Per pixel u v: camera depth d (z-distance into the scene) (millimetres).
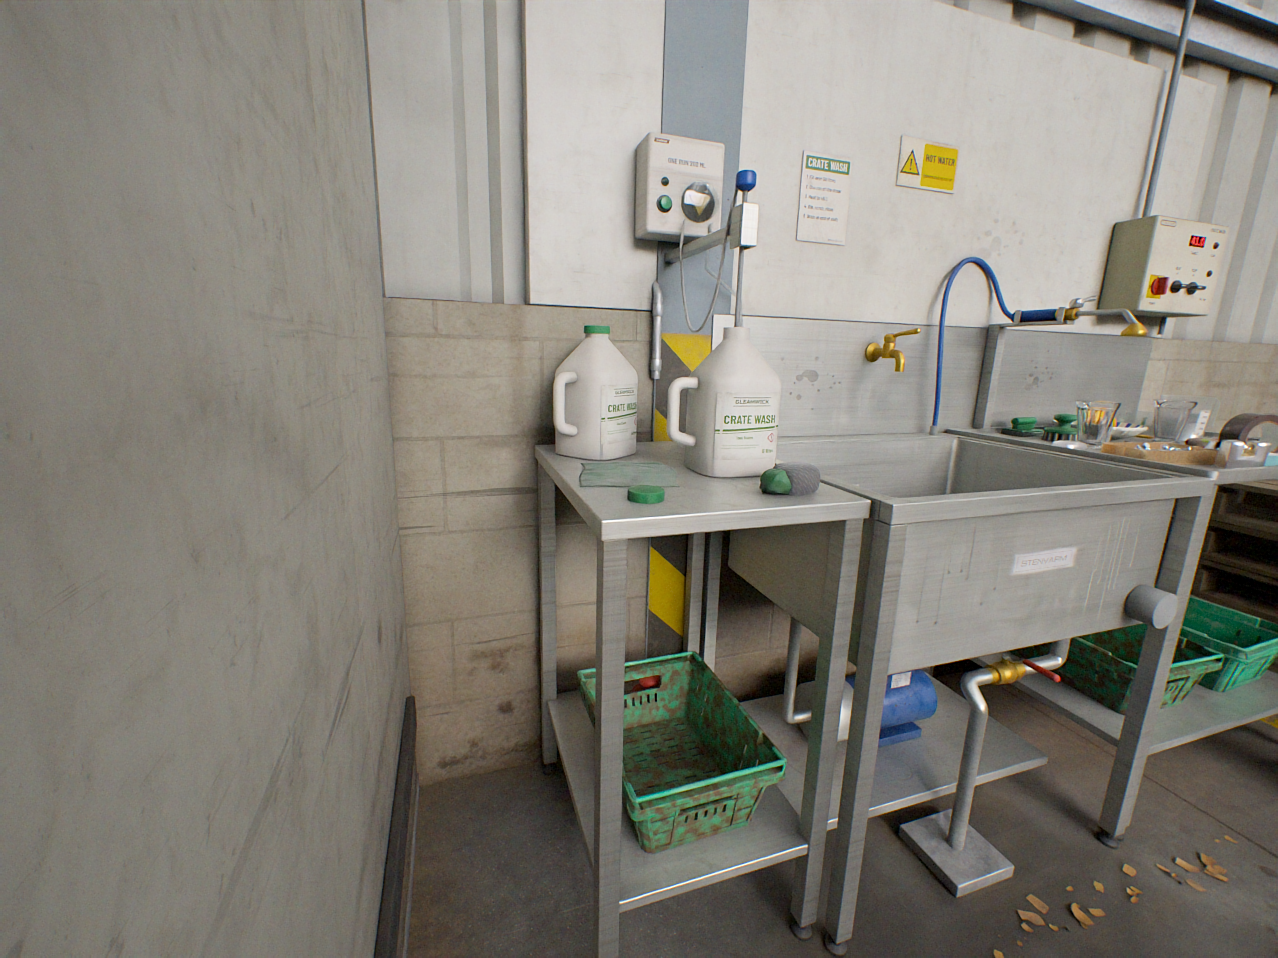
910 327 1554
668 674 1313
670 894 912
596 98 1175
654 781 1122
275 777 377
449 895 1110
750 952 1019
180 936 247
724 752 1150
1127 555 1087
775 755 1021
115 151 226
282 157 463
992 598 985
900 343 1555
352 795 618
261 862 345
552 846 1226
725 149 1283
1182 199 1812
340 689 584
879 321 1529
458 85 1154
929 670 1807
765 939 1042
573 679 1459
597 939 881
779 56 1282
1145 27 1629
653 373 1324
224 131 341
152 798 231
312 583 494
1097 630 1108
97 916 194
